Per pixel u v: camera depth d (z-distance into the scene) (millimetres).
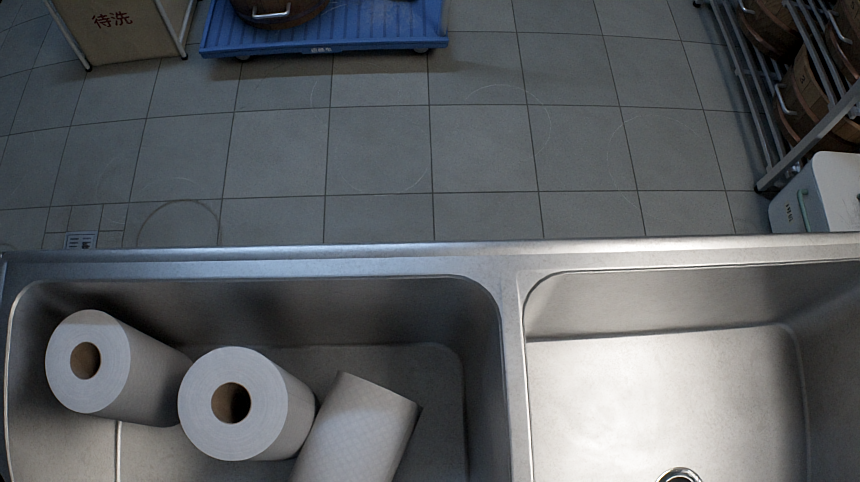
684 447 783
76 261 572
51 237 1527
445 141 1673
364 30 1670
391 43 1649
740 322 841
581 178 1641
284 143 1658
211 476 752
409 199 1601
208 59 1774
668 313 756
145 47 1715
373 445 671
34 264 568
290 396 594
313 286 593
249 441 561
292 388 622
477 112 1715
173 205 1576
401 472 766
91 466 675
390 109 1711
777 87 1513
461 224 1577
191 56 1779
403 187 1614
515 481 506
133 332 631
